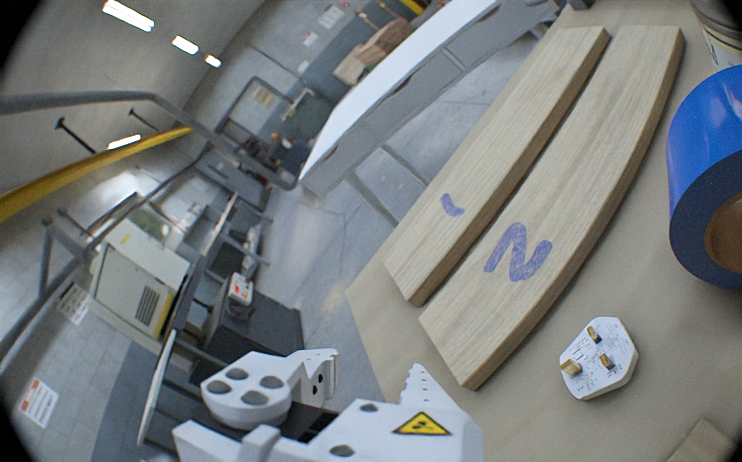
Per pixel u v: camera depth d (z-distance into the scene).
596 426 0.153
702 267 0.116
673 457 0.087
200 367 1.890
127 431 1.522
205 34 4.861
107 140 3.695
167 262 1.948
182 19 3.491
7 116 1.068
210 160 7.337
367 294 0.482
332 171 1.226
